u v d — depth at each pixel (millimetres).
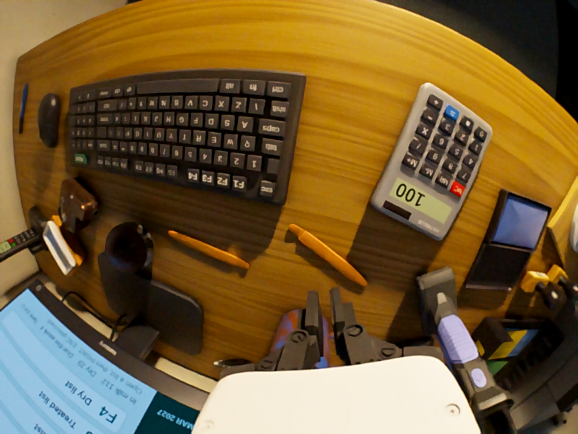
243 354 366
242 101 197
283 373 78
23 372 127
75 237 346
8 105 262
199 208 269
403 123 197
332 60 187
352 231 247
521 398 238
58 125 265
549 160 162
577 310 193
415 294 263
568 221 168
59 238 307
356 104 199
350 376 69
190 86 198
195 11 181
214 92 197
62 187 259
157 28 192
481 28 555
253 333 337
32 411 95
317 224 251
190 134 217
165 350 426
